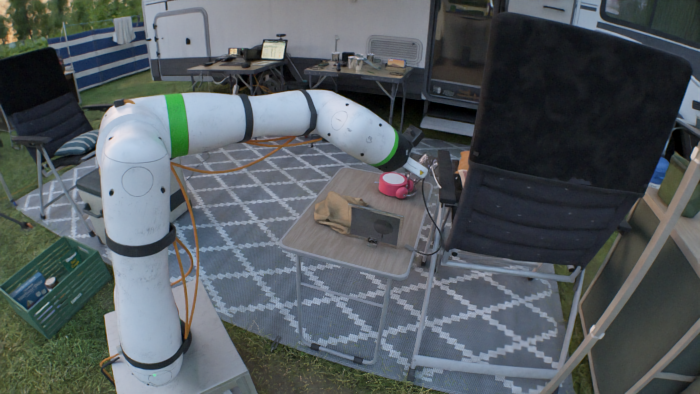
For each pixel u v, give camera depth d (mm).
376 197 1296
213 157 2720
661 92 596
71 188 2069
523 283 1581
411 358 1231
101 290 1397
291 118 685
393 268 965
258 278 1575
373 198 1289
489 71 695
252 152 2818
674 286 716
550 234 924
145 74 6625
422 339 1309
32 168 2502
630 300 932
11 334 1079
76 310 1257
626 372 828
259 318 1371
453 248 1097
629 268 987
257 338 1287
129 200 385
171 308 520
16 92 1486
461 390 1102
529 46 641
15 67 1465
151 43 3654
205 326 858
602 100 655
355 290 1542
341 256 1002
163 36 3536
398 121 3593
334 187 1350
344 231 1088
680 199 524
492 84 706
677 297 692
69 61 4913
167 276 500
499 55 668
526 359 1201
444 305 1469
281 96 681
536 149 761
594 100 661
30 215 1881
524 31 625
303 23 2995
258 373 1148
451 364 1115
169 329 516
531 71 670
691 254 659
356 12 2793
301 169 2565
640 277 642
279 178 2433
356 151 679
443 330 1348
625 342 887
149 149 383
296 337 1303
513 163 794
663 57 554
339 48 3026
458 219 985
